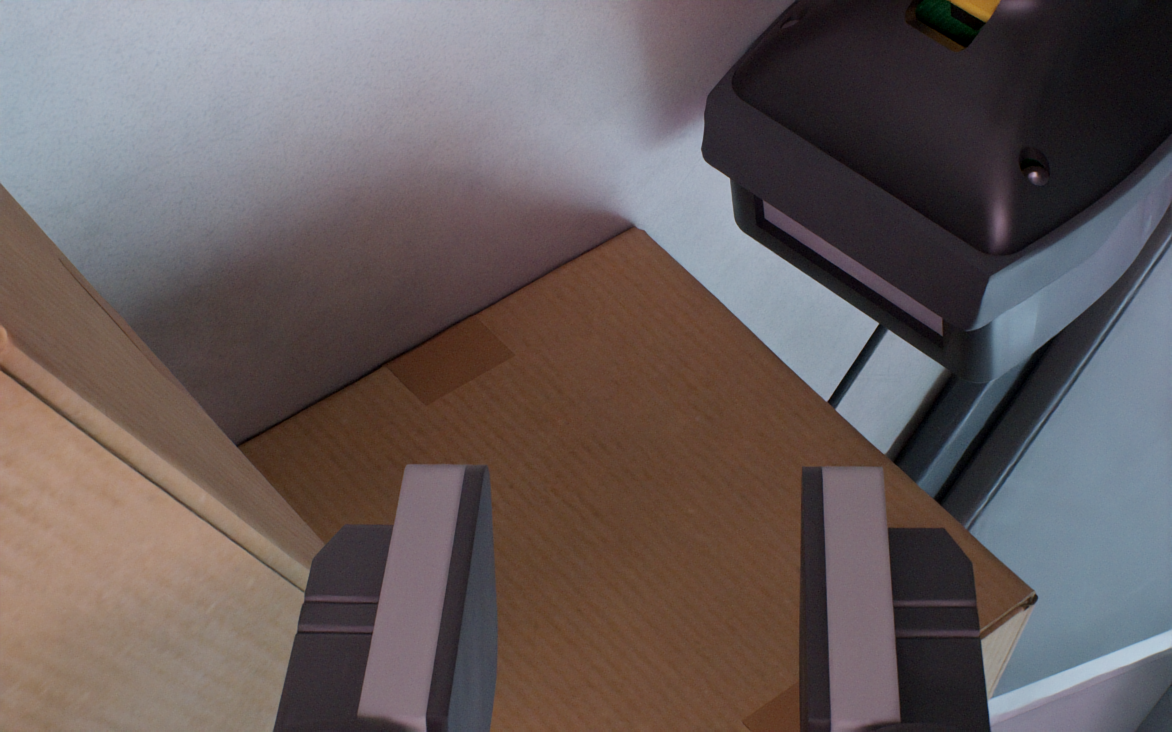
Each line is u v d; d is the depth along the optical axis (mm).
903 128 474
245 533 271
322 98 428
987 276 463
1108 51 474
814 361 634
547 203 499
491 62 455
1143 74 476
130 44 386
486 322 504
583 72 477
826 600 217
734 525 483
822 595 218
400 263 477
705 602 471
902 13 478
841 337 635
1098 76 472
